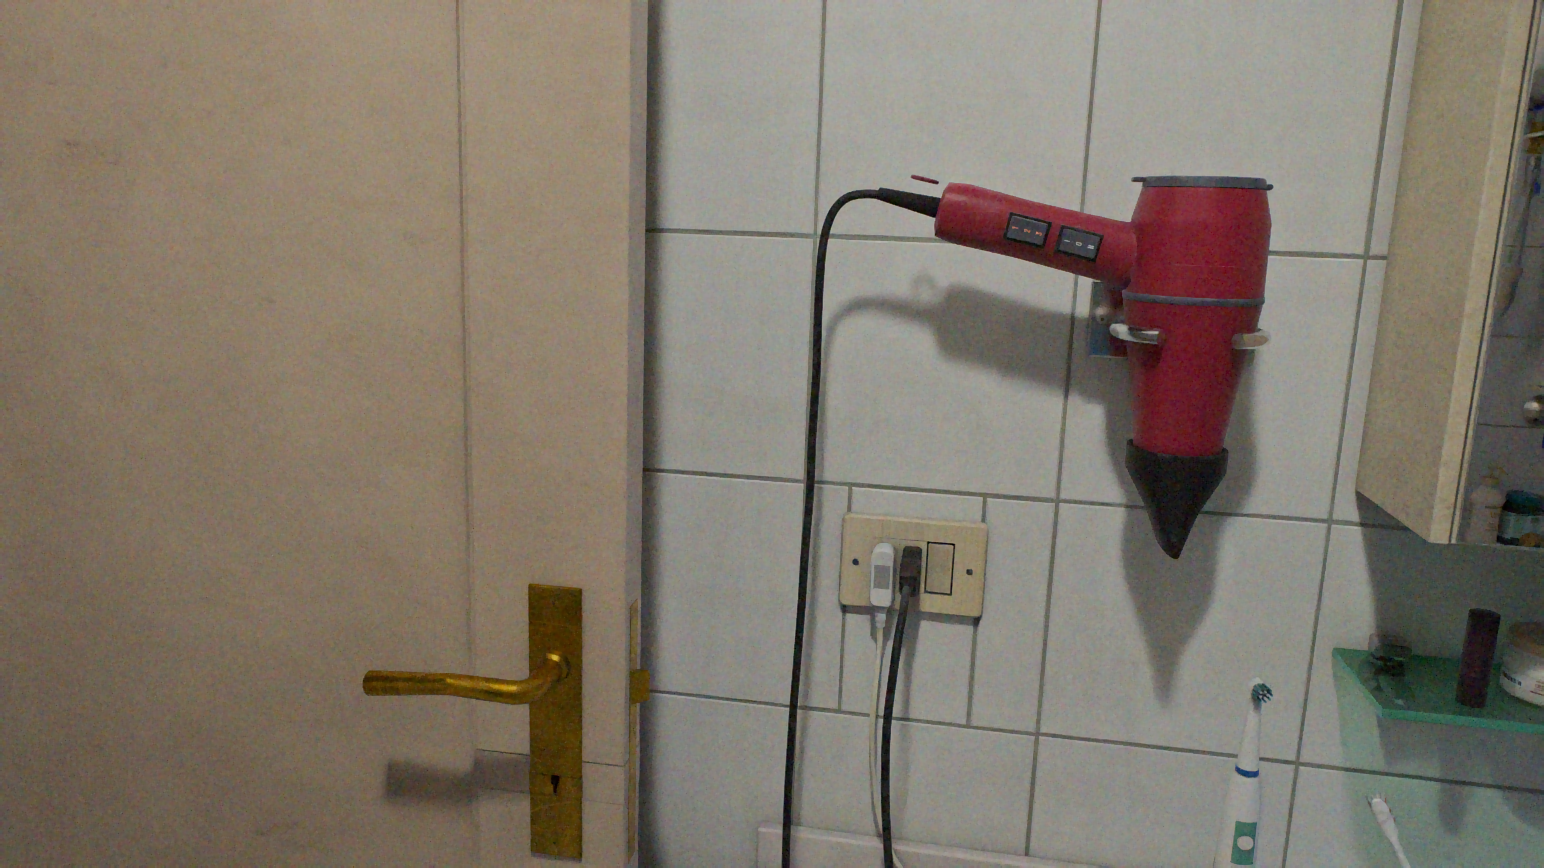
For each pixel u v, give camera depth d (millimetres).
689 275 916
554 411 774
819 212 887
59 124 812
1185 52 817
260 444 833
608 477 777
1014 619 920
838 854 971
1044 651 921
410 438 812
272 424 828
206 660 877
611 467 775
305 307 806
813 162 881
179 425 842
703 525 955
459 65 745
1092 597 904
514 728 826
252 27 773
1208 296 731
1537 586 840
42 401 858
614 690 807
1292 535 866
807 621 954
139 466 854
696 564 963
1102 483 886
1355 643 873
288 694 870
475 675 828
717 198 900
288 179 790
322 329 807
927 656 939
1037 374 879
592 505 783
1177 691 906
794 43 867
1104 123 836
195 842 912
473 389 781
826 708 966
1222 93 817
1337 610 870
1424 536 714
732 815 1001
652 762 1006
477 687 754
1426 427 723
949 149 860
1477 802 878
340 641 853
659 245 917
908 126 863
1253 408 854
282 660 865
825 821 985
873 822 977
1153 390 767
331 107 775
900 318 891
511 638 813
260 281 808
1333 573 866
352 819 882
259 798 893
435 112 763
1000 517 906
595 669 806
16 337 851
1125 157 838
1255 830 830
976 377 889
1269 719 896
